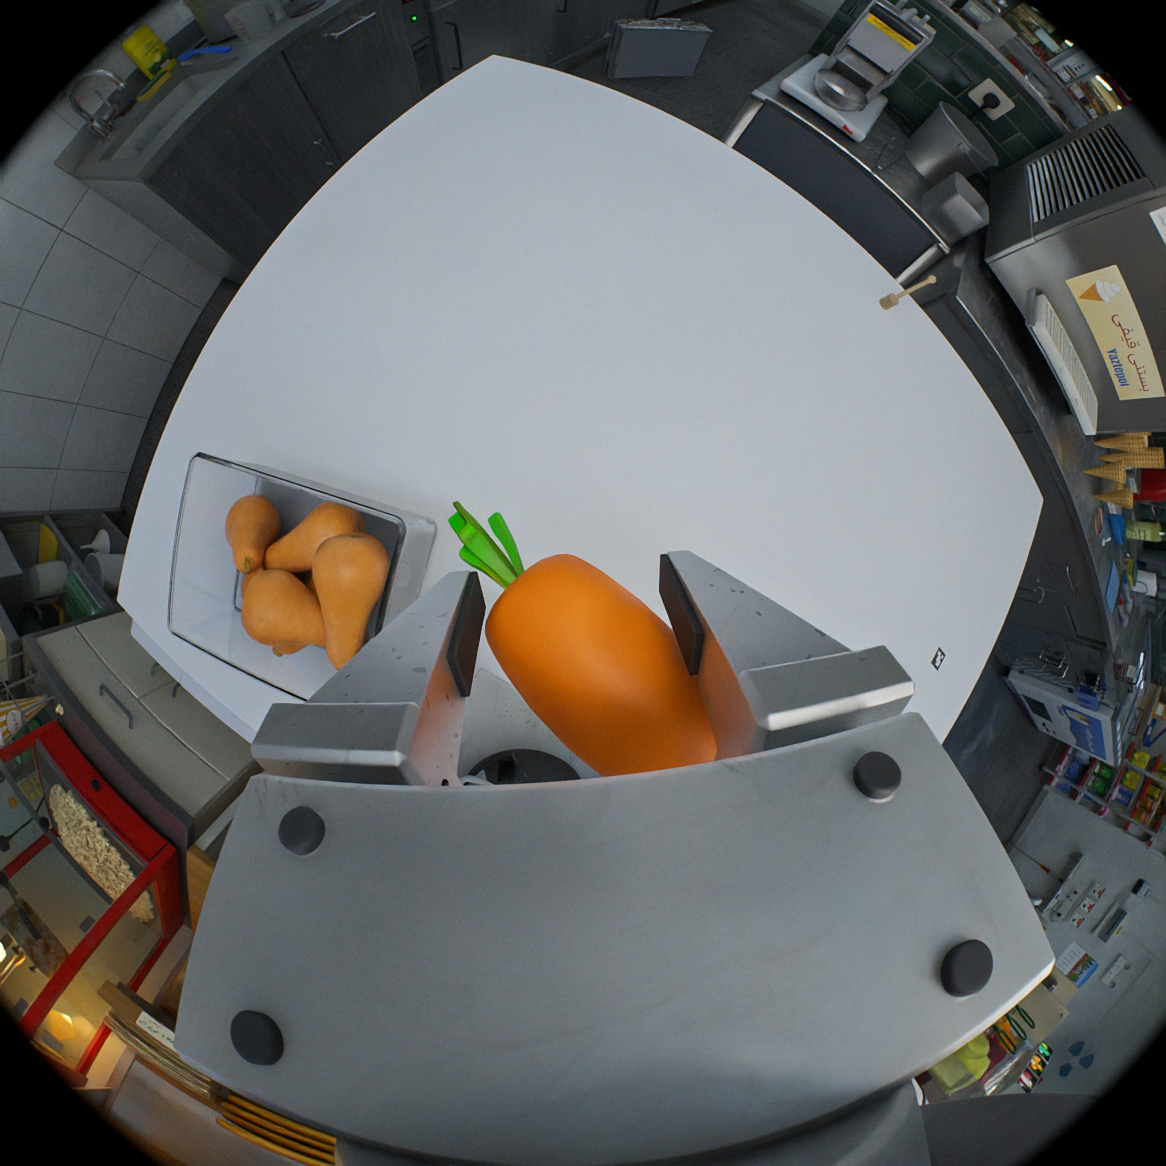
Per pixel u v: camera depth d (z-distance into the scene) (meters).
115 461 0.905
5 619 0.295
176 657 0.397
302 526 0.315
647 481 0.440
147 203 0.303
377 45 0.341
